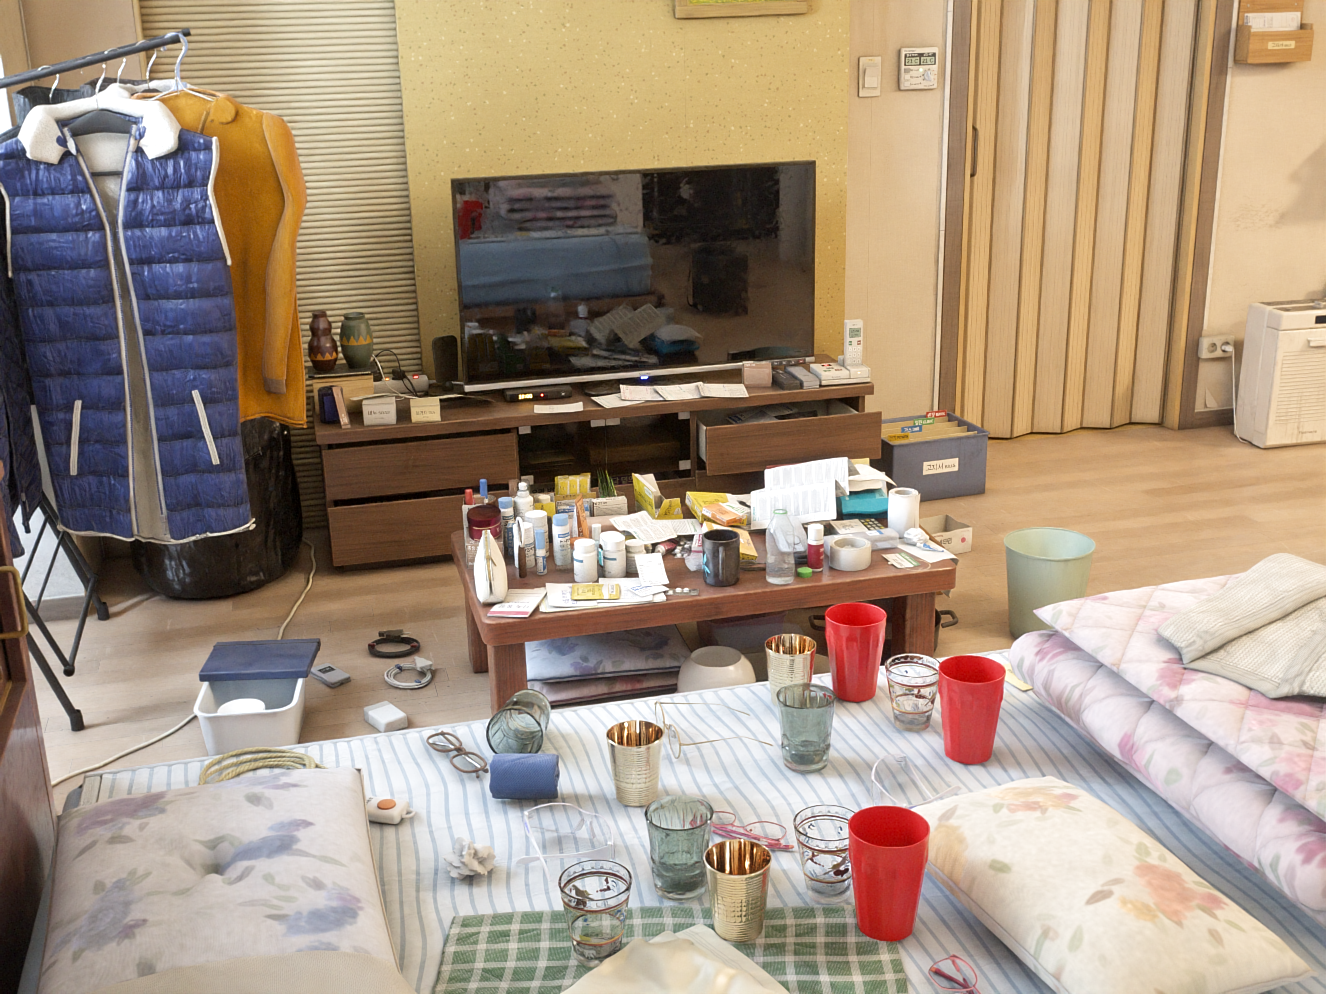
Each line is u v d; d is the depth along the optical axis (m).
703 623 3.726
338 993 1.455
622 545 3.280
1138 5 4.956
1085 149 5.069
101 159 3.095
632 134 4.455
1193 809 1.780
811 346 4.523
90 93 3.462
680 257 4.336
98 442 3.231
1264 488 4.783
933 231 4.950
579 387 4.457
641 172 4.233
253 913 1.545
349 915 1.571
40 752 2.075
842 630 2.178
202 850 1.684
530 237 4.210
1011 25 4.894
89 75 4.008
